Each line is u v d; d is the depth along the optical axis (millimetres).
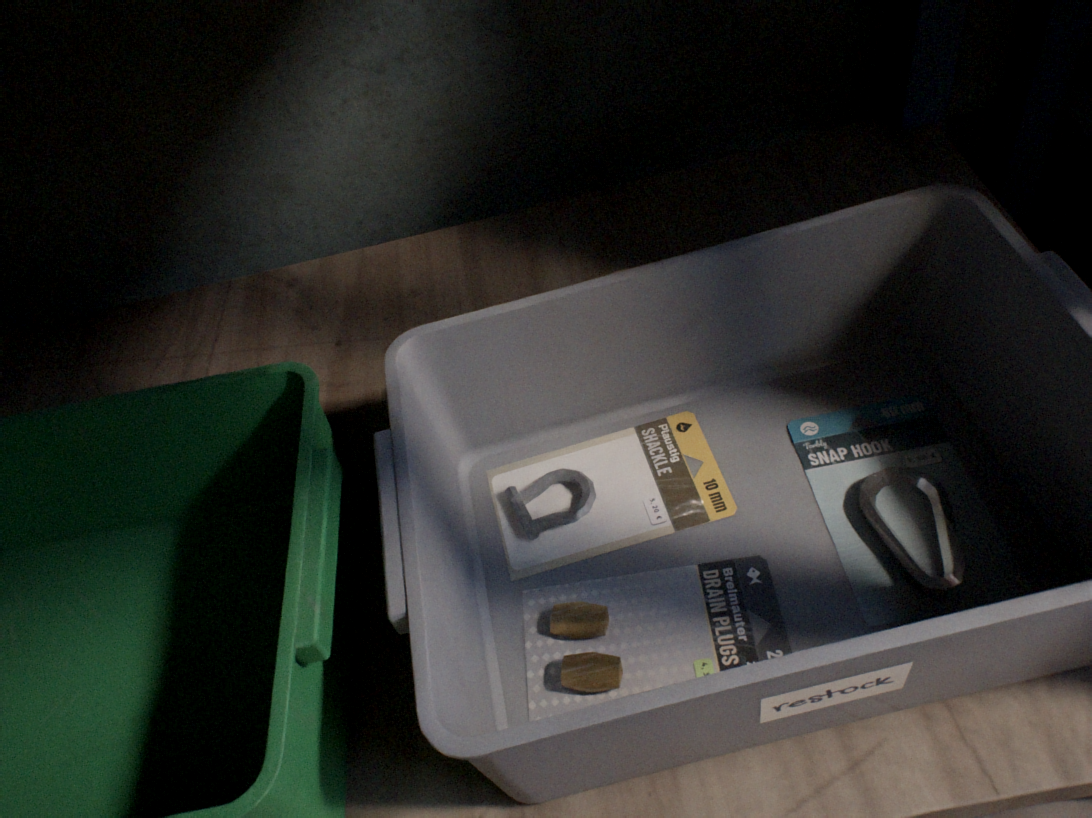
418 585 440
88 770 538
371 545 607
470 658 495
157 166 763
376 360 720
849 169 762
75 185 765
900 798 454
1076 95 820
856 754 470
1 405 763
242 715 542
